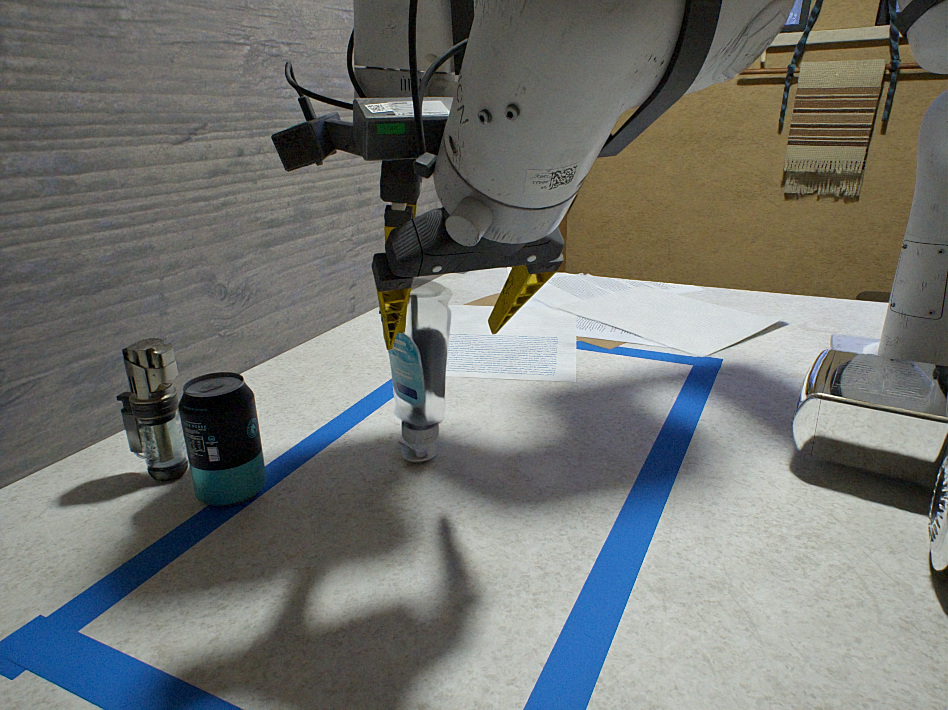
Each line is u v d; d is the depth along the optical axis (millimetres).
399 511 537
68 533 521
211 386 530
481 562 476
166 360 550
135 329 679
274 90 807
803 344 885
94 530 523
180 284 721
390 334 468
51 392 611
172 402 567
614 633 412
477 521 523
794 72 1761
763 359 837
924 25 625
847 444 565
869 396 544
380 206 1049
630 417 690
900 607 433
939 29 609
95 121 613
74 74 591
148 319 691
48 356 604
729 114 1893
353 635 414
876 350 799
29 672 396
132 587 460
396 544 497
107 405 663
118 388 672
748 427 666
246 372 824
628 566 470
